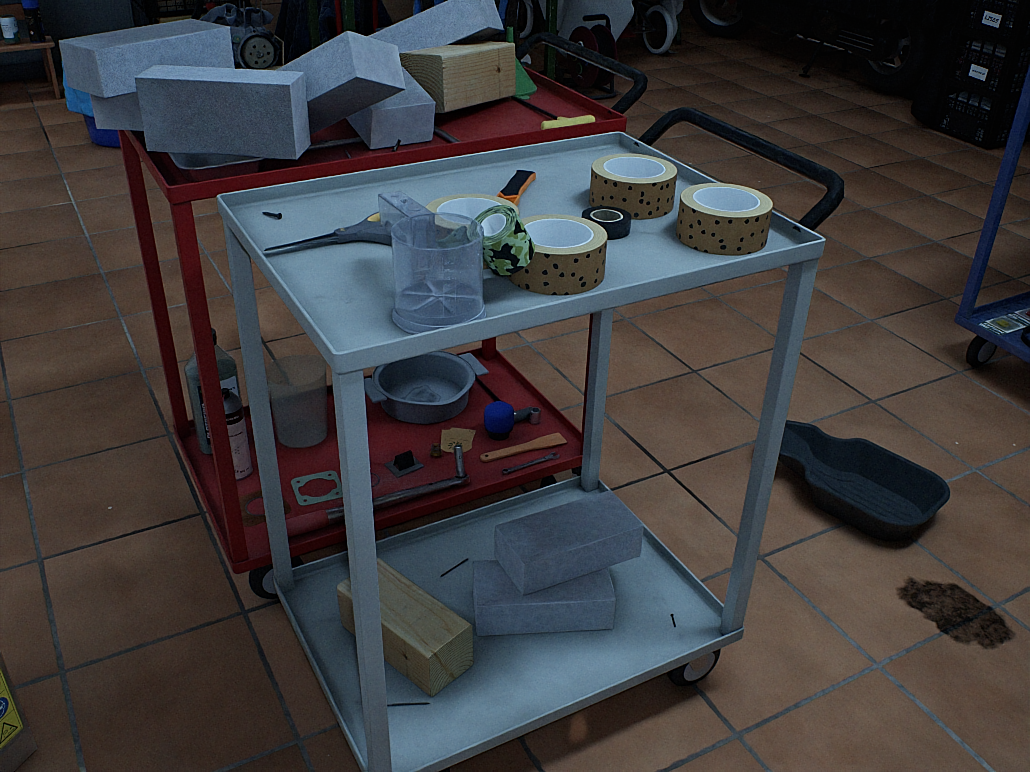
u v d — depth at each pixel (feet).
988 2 12.516
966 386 7.949
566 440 6.478
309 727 4.998
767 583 5.966
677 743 4.968
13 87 14.555
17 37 13.574
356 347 3.189
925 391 7.870
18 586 5.788
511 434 6.522
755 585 5.949
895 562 6.147
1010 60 12.432
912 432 7.373
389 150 4.810
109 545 6.114
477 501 6.571
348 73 4.283
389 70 4.458
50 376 7.762
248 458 6.031
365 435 3.237
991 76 12.743
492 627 4.982
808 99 14.875
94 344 8.200
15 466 6.768
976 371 8.155
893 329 8.740
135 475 6.717
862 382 7.964
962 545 6.295
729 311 8.953
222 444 4.918
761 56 17.081
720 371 8.058
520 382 7.062
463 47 5.246
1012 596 5.915
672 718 5.100
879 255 10.096
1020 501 6.693
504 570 5.114
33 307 8.726
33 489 6.560
